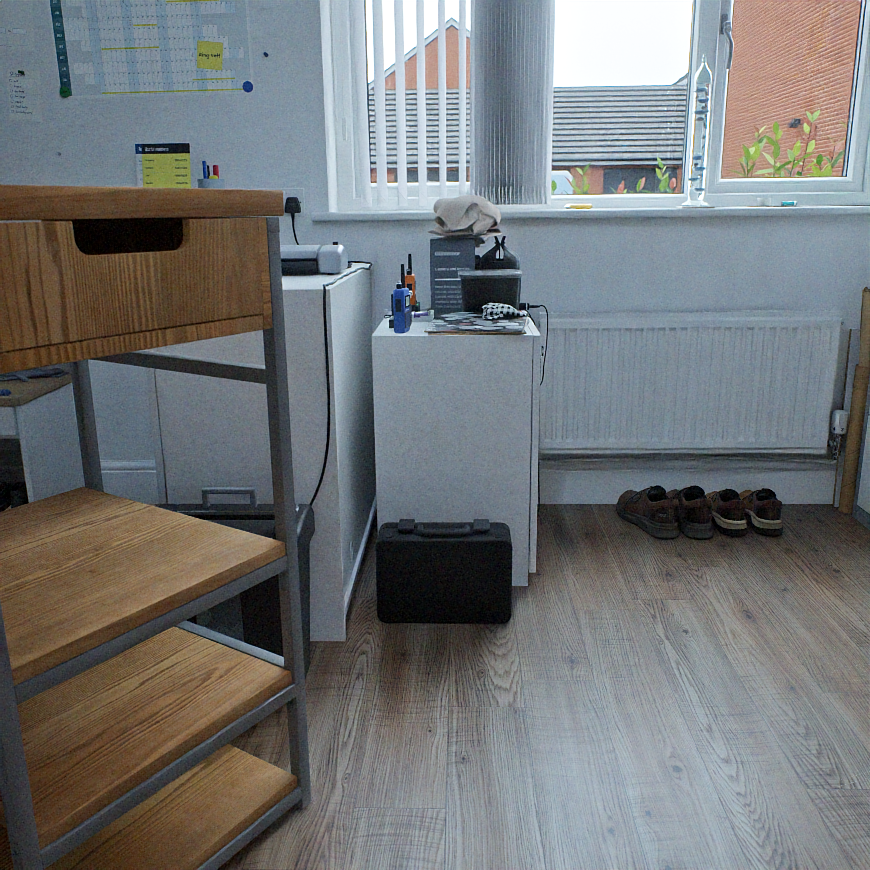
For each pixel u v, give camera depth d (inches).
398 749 60.55
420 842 51.63
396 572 77.49
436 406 81.78
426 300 104.38
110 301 37.57
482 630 77.49
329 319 68.25
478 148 103.49
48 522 53.23
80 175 101.77
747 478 108.40
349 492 81.76
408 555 77.02
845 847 50.83
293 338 68.75
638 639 75.55
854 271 101.87
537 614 80.41
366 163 104.74
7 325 33.80
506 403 81.49
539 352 80.13
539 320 102.94
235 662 53.14
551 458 109.18
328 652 73.95
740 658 72.18
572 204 103.59
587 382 103.16
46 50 98.21
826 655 72.50
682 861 49.89
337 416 74.01
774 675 69.51
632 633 76.62
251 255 44.24
